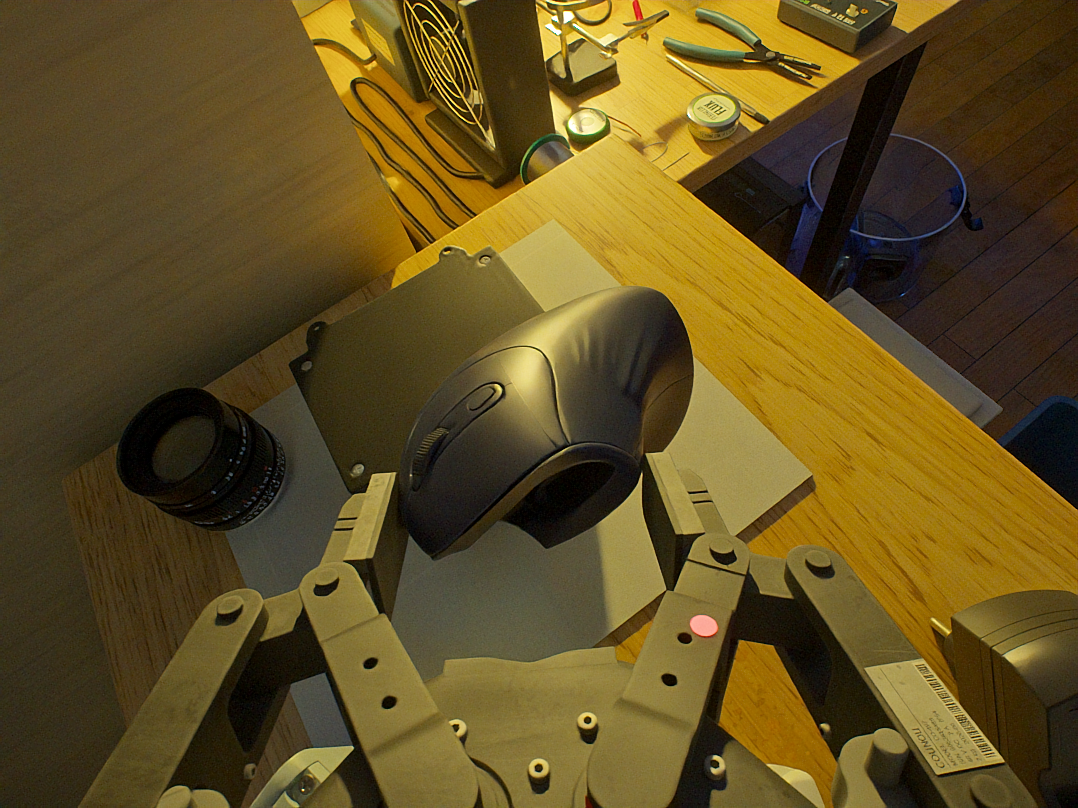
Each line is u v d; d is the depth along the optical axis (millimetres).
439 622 285
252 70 284
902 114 1598
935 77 1644
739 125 587
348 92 709
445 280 311
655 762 82
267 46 281
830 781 235
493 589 288
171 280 336
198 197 312
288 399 357
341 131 332
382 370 291
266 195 333
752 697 253
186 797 88
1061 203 1396
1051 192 1415
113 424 380
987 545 265
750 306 341
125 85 259
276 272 372
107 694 605
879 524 277
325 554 143
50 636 489
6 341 305
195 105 281
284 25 279
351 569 130
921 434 293
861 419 301
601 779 80
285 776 175
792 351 324
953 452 287
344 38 764
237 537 321
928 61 1677
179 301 348
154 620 308
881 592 264
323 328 309
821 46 623
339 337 304
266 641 121
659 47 661
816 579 120
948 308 1316
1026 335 1260
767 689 253
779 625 126
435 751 85
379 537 142
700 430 309
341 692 97
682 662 99
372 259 409
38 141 255
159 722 99
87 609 493
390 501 156
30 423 346
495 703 101
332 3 810
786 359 322
